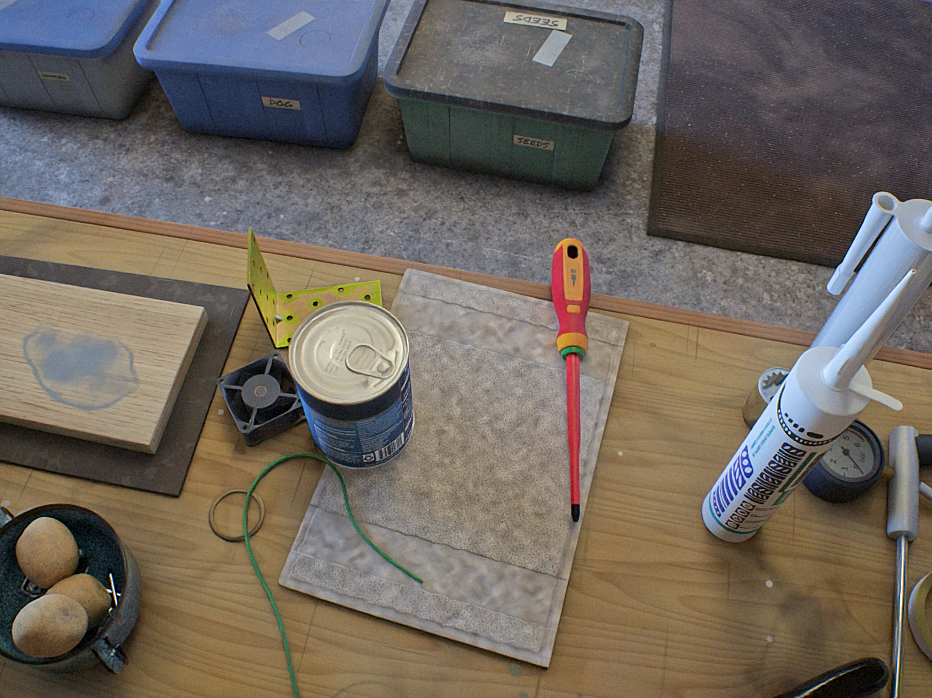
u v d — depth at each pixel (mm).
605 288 1913
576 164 1978
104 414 681
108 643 551
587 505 677
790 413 502
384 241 1967
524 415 713
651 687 602
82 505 662
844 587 643
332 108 1988
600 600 636
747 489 587
